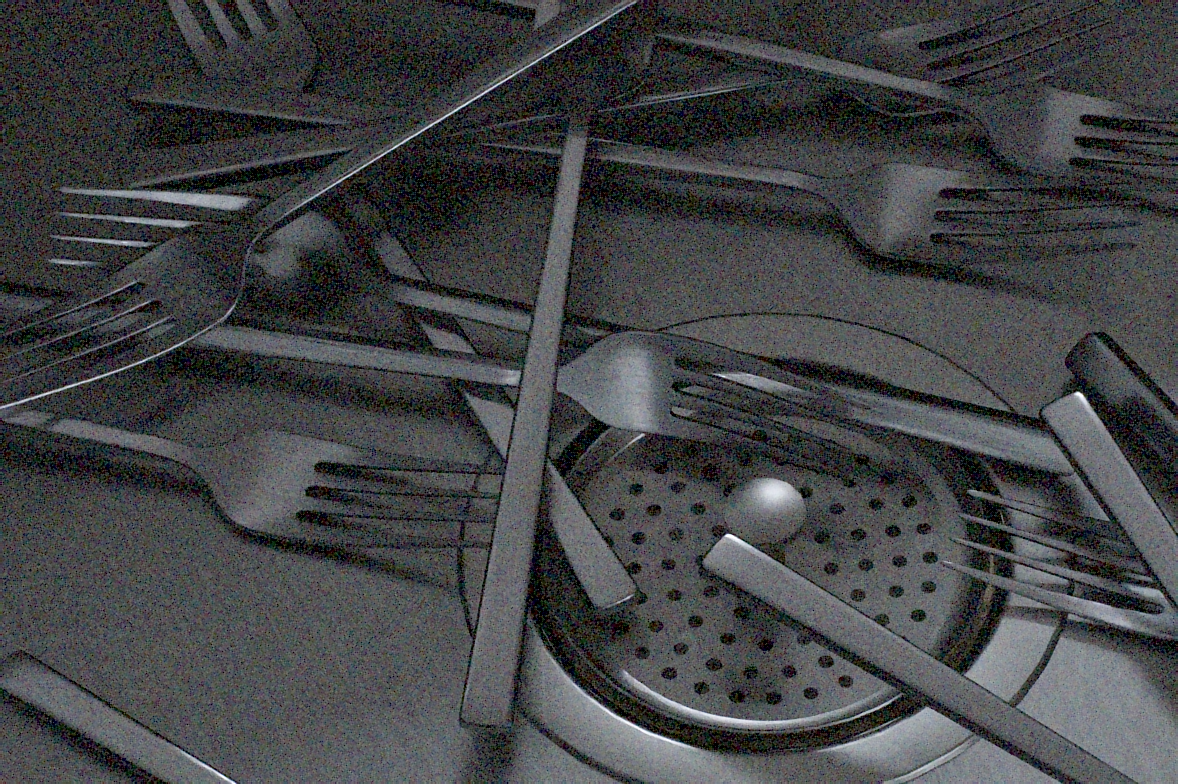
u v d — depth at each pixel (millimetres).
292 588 647
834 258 676
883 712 635
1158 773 618
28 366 674
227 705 636
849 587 648
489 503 652
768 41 680
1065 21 699
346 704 635
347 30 708
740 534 624
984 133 678
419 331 667
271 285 673
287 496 652
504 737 630
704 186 685
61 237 665
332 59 705
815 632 606
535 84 699
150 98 685
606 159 675
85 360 674
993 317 667
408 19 709
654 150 676
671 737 627
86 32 712
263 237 660
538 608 644
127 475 661
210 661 640
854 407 646
